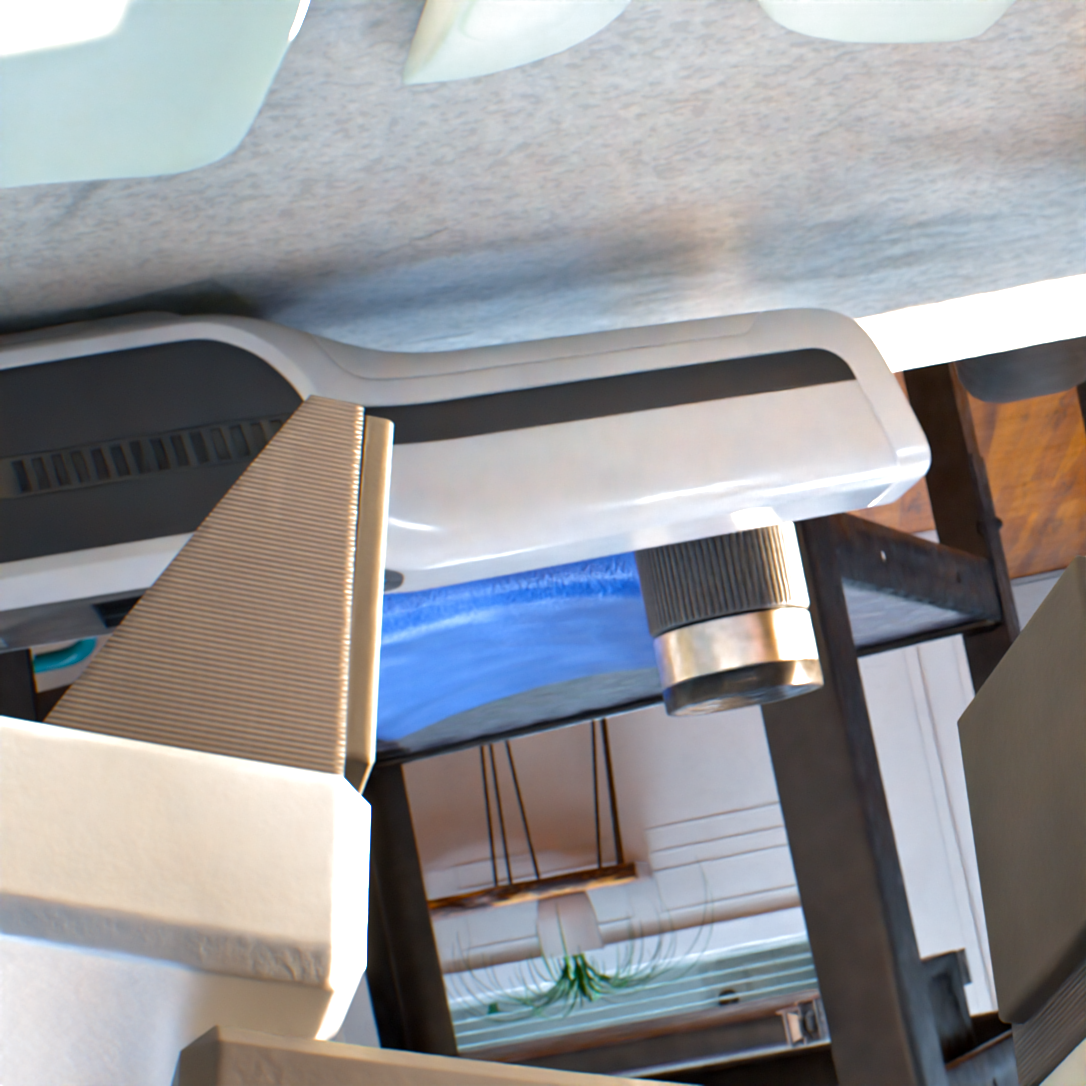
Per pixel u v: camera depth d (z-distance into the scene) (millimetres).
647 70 374
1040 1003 143
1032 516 6119
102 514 406
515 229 440
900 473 471
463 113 373
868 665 5904
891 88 409
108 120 301
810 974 6058
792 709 1427
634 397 451
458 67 324
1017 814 148
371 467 126
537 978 5689
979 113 434
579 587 650
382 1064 92
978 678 1989
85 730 105
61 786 98
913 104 421
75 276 402
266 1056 90
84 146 306
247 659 112
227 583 115
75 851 97
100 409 410
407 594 642
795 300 541
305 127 361
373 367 438
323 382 426
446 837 5748
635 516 451
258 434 420
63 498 405
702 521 465
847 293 545
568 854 5764
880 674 5902
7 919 94
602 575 649
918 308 574
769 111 407
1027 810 147
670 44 365
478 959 5700
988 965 5794
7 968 96
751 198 455
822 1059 1978
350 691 116
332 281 444
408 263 445
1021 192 493
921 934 5795
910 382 2029
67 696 106
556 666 817
